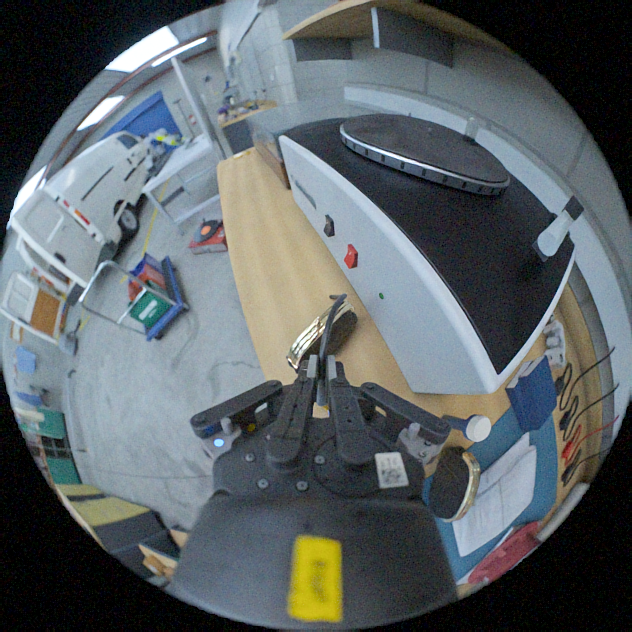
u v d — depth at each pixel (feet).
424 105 0.885
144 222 7.497
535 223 0.399
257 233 1.206
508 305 0.312
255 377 3.732
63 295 6.336
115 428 3.289
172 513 2.219
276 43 1.448
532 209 0.431
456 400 0.691
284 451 0.179
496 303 0.319
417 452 0.207
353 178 0.520
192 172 8.921
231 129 4.063
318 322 0.600
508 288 0.327
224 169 1.794
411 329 0.536
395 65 0.757
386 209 0.449
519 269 0.340
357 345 0.856
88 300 6.163
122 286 5.658
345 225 0.660
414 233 0.410
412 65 0.636
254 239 1.186
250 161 1.759
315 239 1.119
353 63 1.060
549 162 0.346
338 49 0.827
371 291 0.730
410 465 0.171
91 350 4.676
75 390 3.943
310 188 0.810
